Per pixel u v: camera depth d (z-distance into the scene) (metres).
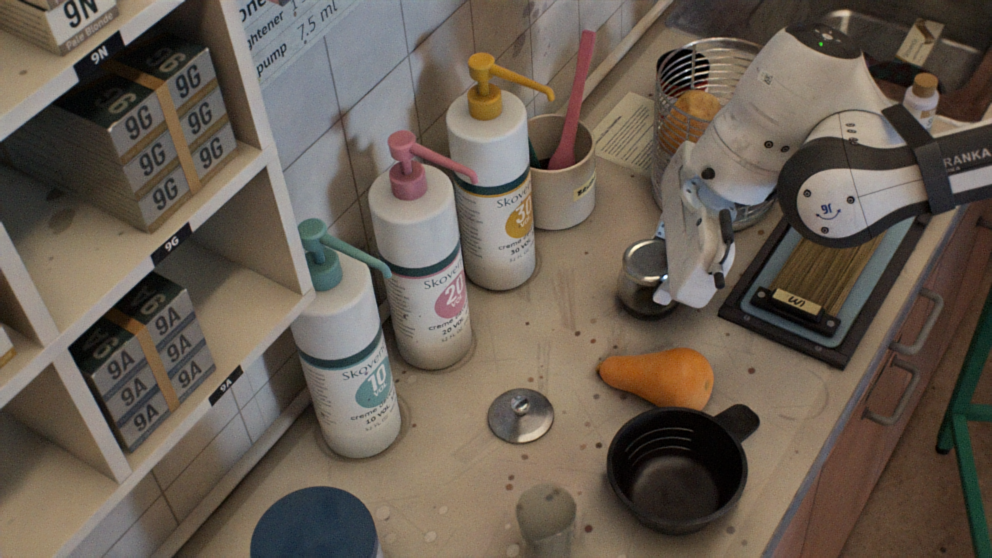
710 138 1.183
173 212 0.762
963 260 1.892
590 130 1.405
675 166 1.319
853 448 1.590
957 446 2.096
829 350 1.280
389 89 1.208
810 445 1.216
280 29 1.029
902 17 1.908
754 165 1.162
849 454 1.578
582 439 1.238
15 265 0.655
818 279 1.343
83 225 0.763
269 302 0.906
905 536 2.130
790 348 1.299
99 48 0.645
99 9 0.646
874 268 1.355
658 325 1.331
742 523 1.163
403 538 1.174
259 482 1.227
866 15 1.940
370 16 1.133
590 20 1.541
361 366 1.134
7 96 0.619
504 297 1.372
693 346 1.309
